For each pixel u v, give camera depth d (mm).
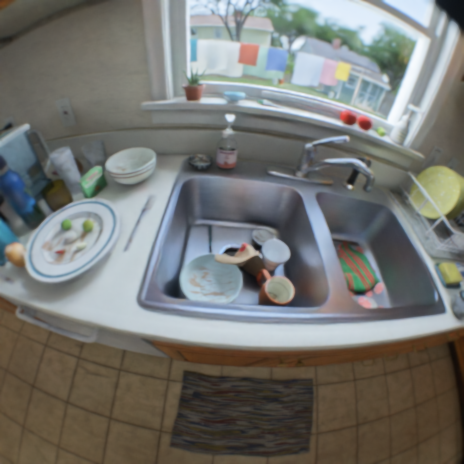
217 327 325
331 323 321
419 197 501
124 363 1032
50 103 522
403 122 423
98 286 366
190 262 550
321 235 453
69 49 376
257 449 735
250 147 635
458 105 274
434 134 404
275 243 587
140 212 495
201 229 711
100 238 396
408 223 508
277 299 544
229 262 523
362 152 572
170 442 763
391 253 540
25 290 347
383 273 568
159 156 684
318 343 300
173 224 497
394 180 602
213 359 674
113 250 421
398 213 531
